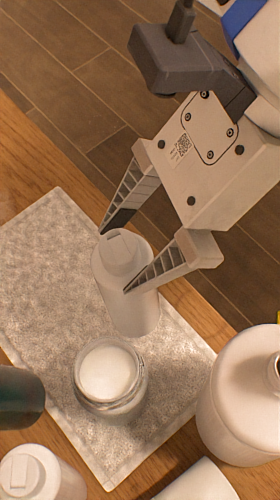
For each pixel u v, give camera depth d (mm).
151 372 585
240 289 1613
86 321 618
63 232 675
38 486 392
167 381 579
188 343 598
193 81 273
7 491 384
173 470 540
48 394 581
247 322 1563
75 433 560
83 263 653
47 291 638
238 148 326
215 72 274
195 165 354
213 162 343
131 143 1898
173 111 1954
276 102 307
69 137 1929
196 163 353
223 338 602
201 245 368
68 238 671
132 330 526
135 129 1926
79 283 641
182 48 273
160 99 1985
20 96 2039
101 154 1883
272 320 1561
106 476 538
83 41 2158
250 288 1612
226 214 364
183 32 268
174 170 368
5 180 724
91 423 564
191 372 582
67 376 589
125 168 1848
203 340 598
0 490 406
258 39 292
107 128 1937
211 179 343
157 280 397
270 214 1727
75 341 607
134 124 1937
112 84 2036
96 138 1918
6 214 698
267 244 1678
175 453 548
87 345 510
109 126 1940
